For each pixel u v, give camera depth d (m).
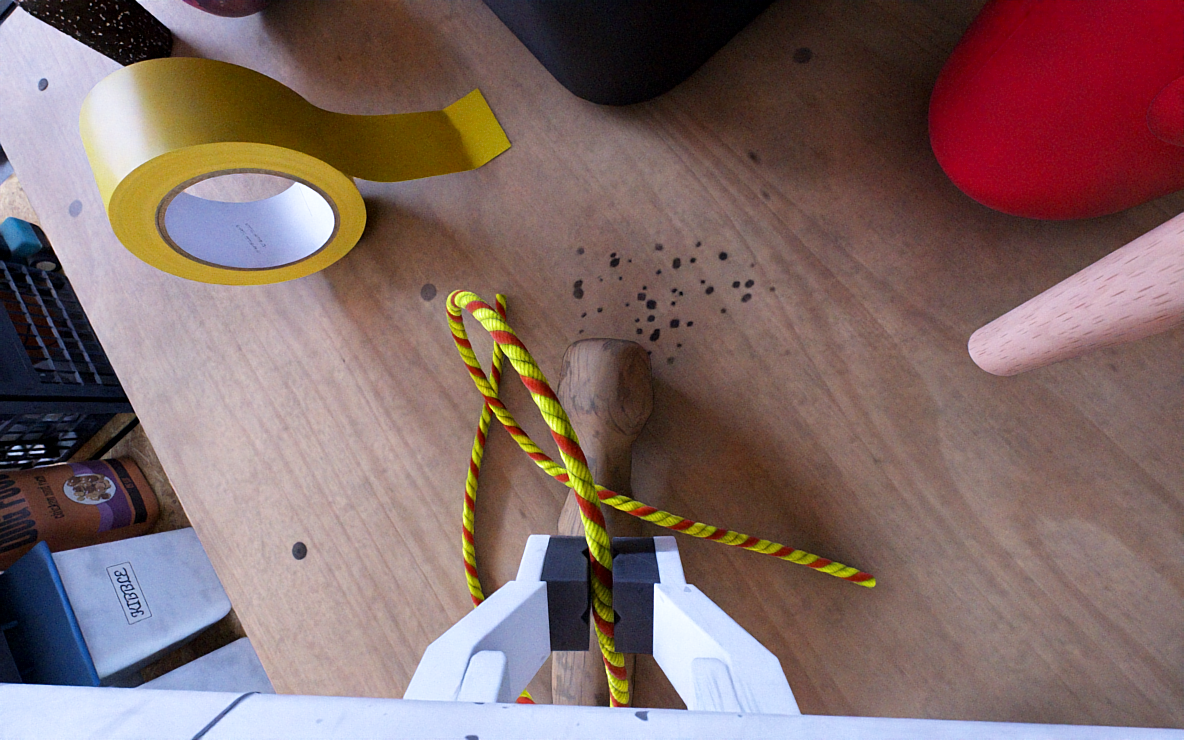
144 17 0.234
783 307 0.171
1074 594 0.144
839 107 0.173
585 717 0.051
